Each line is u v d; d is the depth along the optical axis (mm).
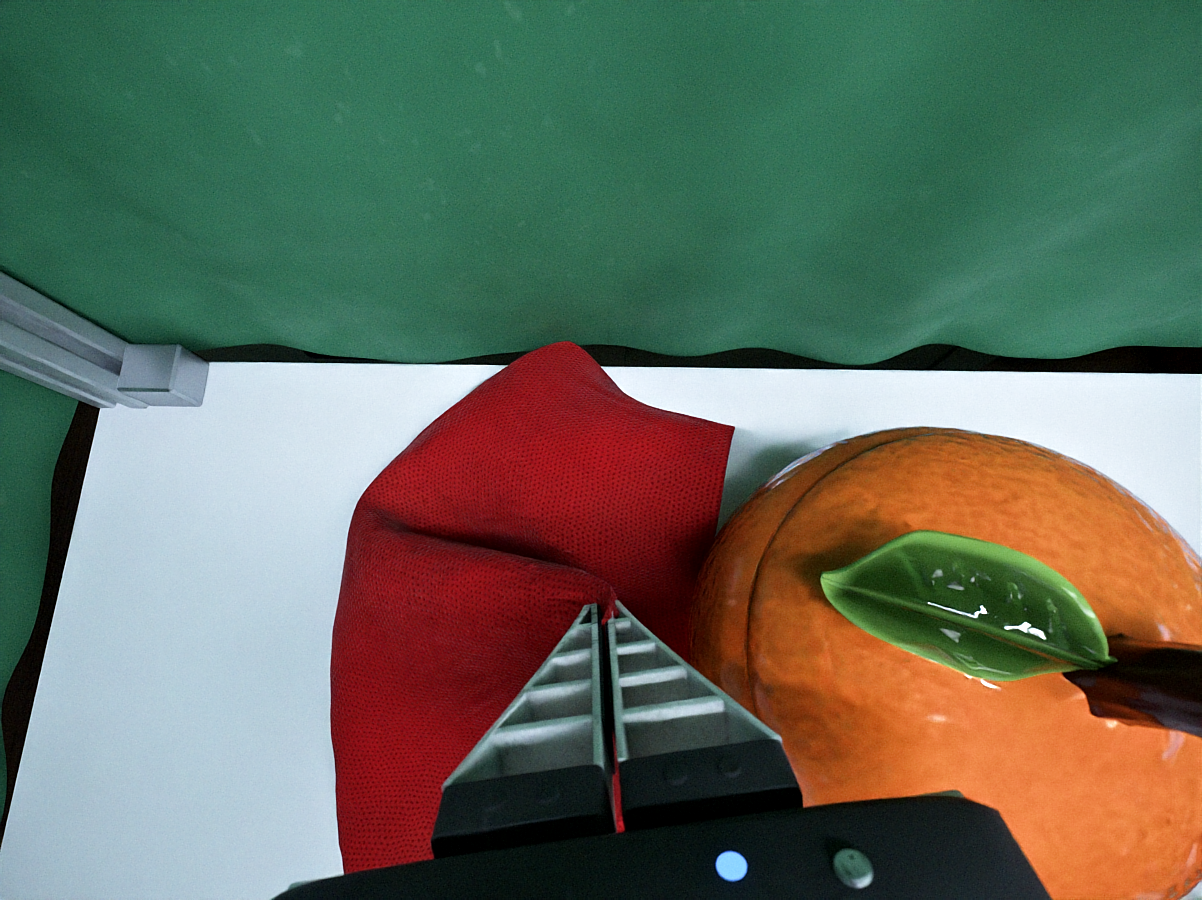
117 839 291
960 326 324
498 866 107
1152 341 337
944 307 283
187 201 216
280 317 306
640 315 308
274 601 317
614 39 160
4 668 305
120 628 315
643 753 147
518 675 247
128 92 169
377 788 282
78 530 327
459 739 283
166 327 324
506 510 289
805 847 101
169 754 299
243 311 311
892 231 232
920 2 148
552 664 172
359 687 279
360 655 277
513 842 119
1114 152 185
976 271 250
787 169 200
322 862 287
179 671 309
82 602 318
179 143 188
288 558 322
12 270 263
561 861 106
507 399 309
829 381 341
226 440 338
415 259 250
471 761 137
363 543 275
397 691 275
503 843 119
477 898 102
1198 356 955
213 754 299
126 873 287
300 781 295
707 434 282
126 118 179
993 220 216
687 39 157
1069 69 158
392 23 152
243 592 318
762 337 334
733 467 330
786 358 728
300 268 256
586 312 310
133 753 300
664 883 100
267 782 296
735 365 754
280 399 344
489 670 252
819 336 319
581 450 281
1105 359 1042
